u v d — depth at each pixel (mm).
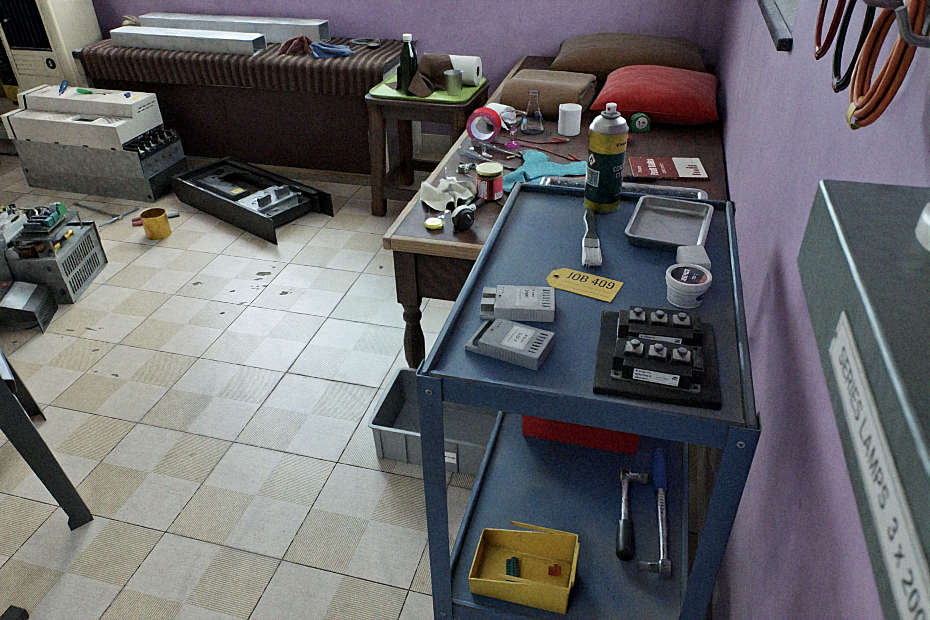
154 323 2355
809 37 1152
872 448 223
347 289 2511
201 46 3160
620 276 1068
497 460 1400
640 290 1034
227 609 1465
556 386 856
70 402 2026
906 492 197
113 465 1815
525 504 1306
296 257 2714
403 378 1950
